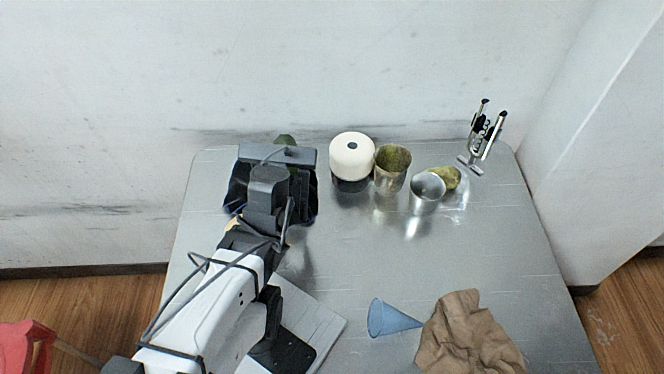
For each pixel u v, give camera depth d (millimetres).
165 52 832
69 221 1311
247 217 588
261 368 689
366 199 916
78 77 874
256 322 570
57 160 1080
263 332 596
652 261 1643
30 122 971
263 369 688
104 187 1178
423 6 773
